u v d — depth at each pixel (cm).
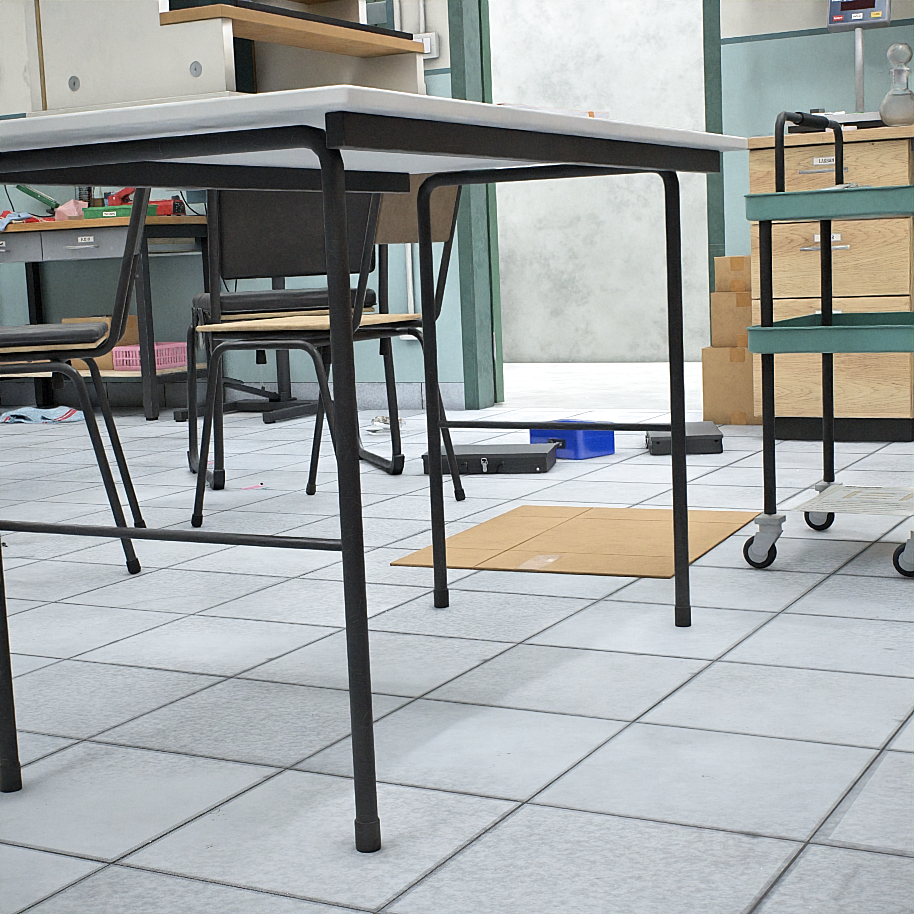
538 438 436.1
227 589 278.6
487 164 239.3
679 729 187.4
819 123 282.6
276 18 159.3
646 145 204.1
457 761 179.2
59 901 144.5
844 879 141.7
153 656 233.2
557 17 762.2
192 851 155.3
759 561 275.6
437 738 188.0
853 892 138.8
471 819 160.7
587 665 217.7
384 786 171.8
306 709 202.4
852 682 203.9
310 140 145.3
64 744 192.0
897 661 212.9
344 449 148.1
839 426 442.8
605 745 182.6
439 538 255.3
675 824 156.9
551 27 764.3
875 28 488.9
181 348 607.0
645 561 284.2
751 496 354.2
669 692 203.0
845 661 214.0
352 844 155.3
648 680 208.9
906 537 298.9
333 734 191.3
